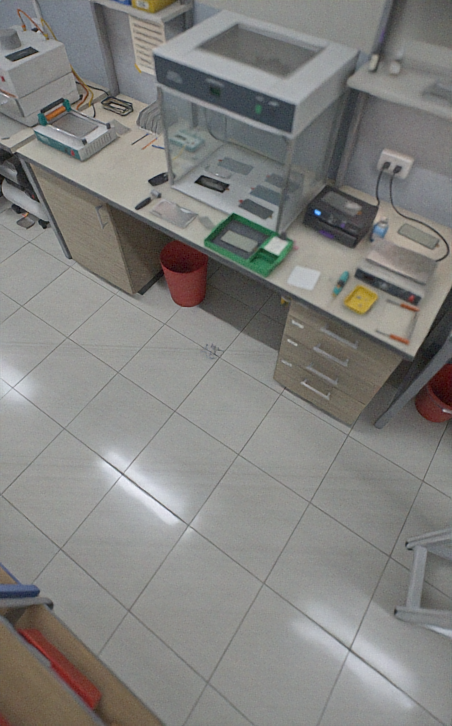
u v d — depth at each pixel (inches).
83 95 81.96
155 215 63.05
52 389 81.24
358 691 56.97
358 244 60.23
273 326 90.02
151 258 88.92
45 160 70.29
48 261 99.61
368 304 53.99
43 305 92.41
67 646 55.40
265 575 64.37
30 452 74.39
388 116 56.28
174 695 56.48
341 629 60.74
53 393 80.77
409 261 54.44
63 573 64.19
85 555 65.56
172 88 51.74
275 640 59.91
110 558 65.38
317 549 66.46
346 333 56.25
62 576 63.97
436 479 72.68
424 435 77.04
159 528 67.86
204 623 60.91
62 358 85.06
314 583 63.88
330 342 59.97
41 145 72.63
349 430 77.41
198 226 61.83
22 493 70.57
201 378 82.95
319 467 73.61
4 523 67.94
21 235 104.37
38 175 75.65
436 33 47.01
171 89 51.95
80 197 72.36
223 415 78.75
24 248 101.89
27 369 83.56
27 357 85.07
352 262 58.26
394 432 77.29
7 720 40.16
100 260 87.19
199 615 61.44
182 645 59.46
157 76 51.76
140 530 67.65
